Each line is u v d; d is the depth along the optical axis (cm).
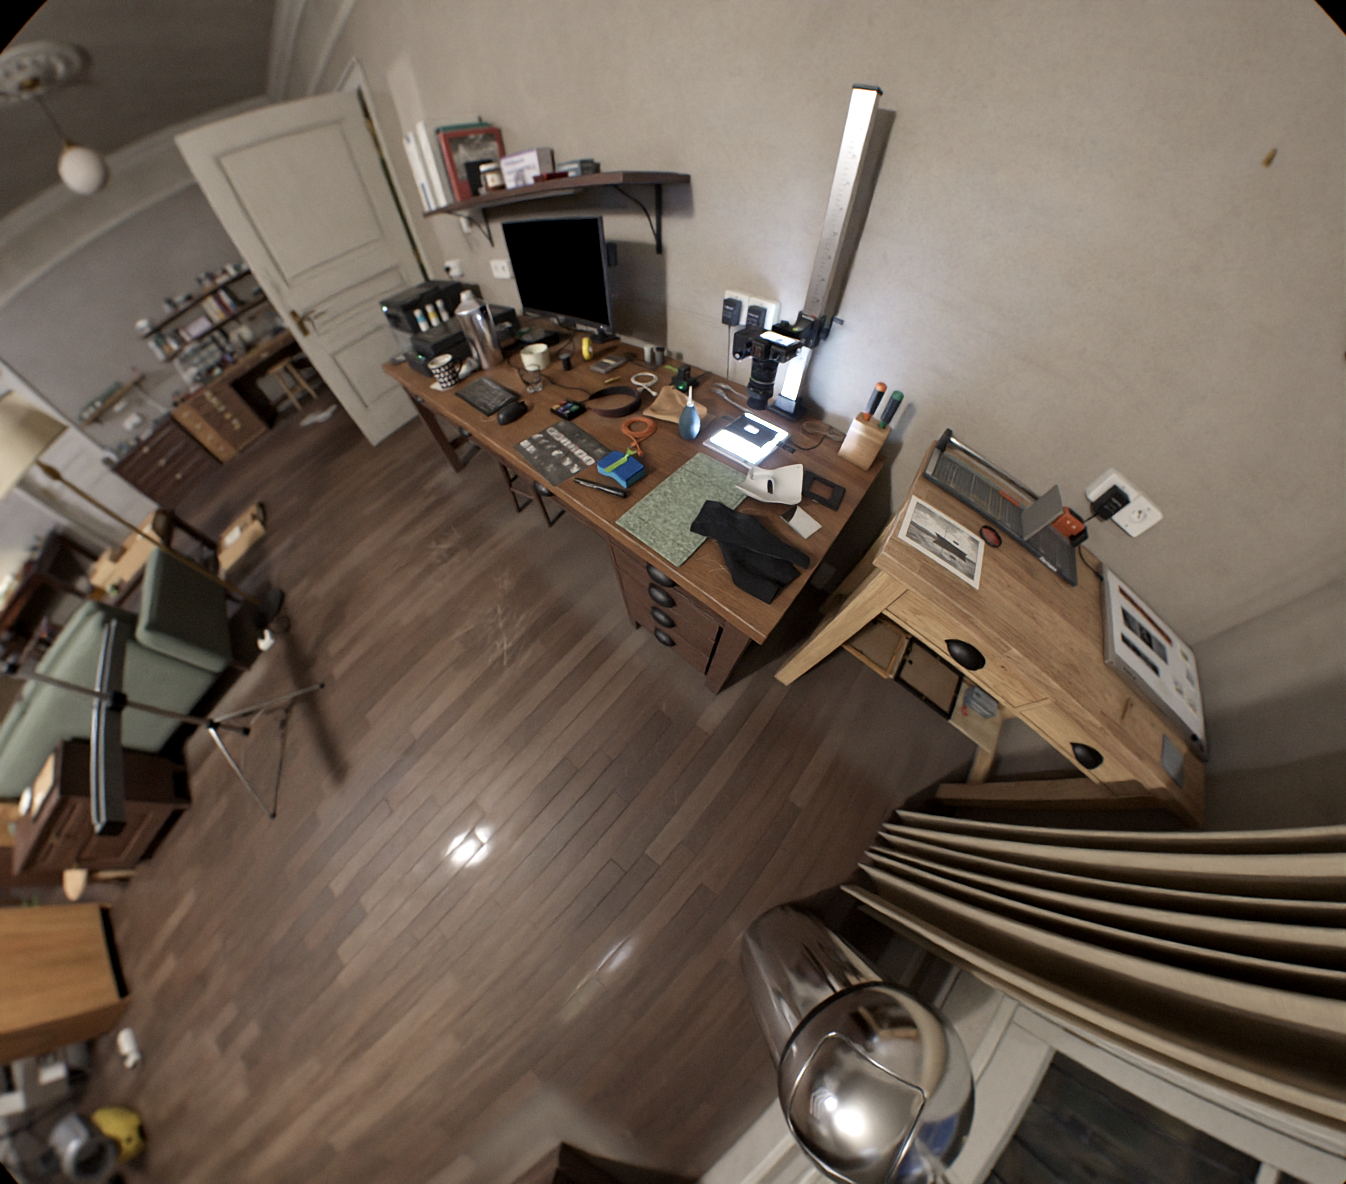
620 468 71.8
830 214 45.5
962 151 27.5
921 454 78.4
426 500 169.9
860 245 51.7
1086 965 23.1
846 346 71.6
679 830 101.5
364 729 109.1
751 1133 49.0
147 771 64.0
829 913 87.7
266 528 161.4
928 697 103.1
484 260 121.8
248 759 94.4
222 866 69.9
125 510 144.9
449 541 155.4
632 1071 61.5
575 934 83.5
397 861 87.8
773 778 110.2
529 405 89.9
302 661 120.0
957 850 65.5
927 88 22.2
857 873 93.8
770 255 64.7
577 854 96.1
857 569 110.4
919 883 70.7
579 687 123.9
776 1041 42.8
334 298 122.1
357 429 213.5
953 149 28.1
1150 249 18.7
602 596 142.8
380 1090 44.5
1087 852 33.1
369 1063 49.0
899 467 85.7
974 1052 41.8
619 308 105.4
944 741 115.3
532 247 75.5
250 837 79.3
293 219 78.0
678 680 126.6
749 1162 40.1
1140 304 25.0
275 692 111.1
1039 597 48.6
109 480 120.9
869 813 103.6
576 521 162.5
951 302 49.0
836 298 64.1
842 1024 35.7
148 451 135.0
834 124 34.8
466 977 72.1
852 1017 36.2
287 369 233.8
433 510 166.0
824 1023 37.6
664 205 66.9
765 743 116.1
